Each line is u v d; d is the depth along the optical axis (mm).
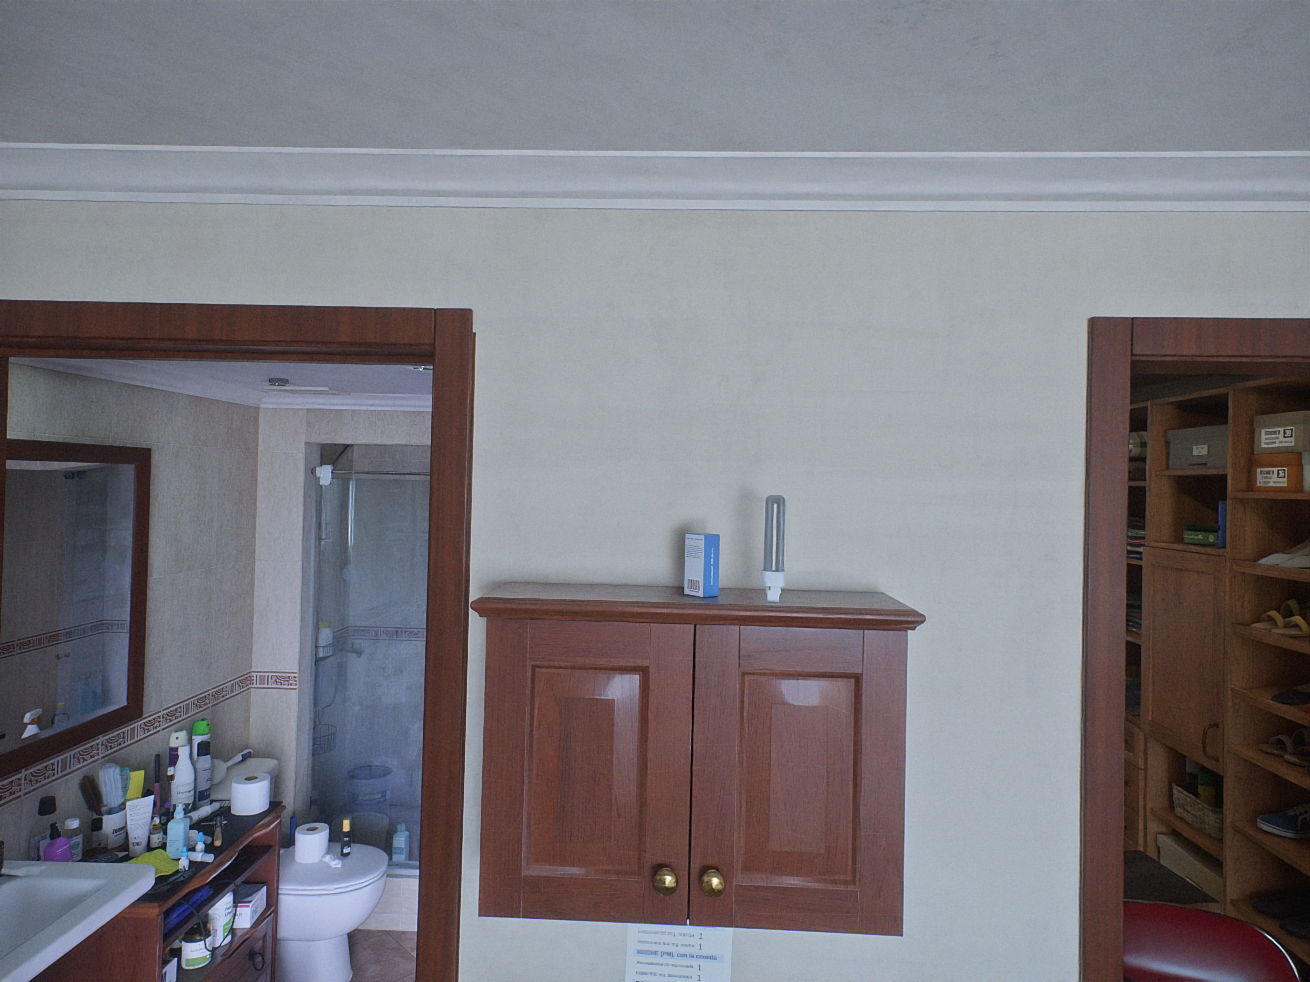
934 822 1336
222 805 2890
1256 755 2622
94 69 1094
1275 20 923
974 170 1305
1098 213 1334
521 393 1370
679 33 965
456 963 1366
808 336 1352
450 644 1357
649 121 1198
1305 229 1321
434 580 1359
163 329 1381
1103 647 1314
